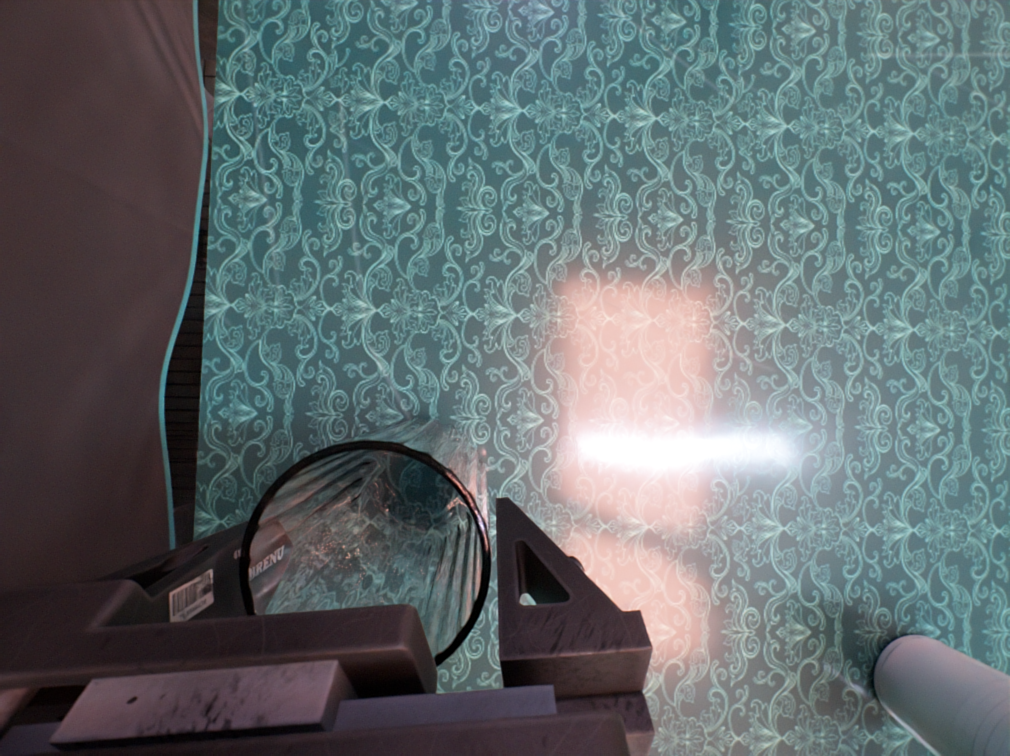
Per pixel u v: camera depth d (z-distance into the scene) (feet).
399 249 0.688
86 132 0.482
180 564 0.336
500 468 0.687
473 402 0.687
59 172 0.457
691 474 0.702
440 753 0.175
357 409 0.678
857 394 0.719
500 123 0.702
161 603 0.276
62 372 0.501
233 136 0.680
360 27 0.695
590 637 0.286
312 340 0.677
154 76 0.568
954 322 0.731
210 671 0.217
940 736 0.591
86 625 0.234
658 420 0.701
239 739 0.184
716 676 0.695
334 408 0.676
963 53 0.745
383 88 0.694
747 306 0.714
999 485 0.728
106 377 0.560
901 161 0.734
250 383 0.671
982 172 0.741
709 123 0.719
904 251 0.730
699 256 0.712
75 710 0.206
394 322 0.685
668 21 0.721
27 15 0.413
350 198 0.686
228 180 0.678
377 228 0.687
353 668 0.222
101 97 0.495
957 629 0.717
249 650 0.216
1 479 0.433
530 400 0.692
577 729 0.179
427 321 0.687
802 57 0.731
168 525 0.648
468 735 0.180
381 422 0.679
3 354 0.438
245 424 0.669
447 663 0.674
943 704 0.597
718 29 0.725
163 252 0.607
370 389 0.680
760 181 0.721
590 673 0.293
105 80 0.497
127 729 0.197
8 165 0.410
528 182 0.701
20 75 0.413
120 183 0.530
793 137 0.726
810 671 0.703
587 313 0.700
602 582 0.690
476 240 0.695
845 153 0.730
